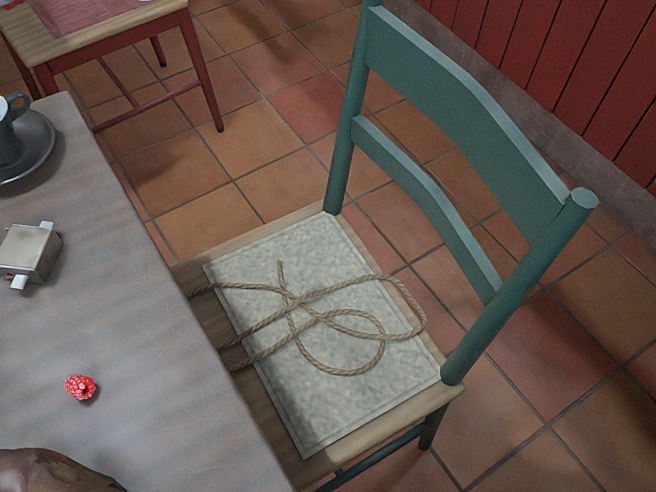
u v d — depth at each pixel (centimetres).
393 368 82.9
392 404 79.9
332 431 77.6
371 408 79.5
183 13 135.4
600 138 149.2
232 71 187.2
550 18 145.1
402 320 87.2
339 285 89.3
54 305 55.9
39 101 71.6
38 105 71.2
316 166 165.2
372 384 81.4
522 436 123.7
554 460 121.1
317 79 186.0
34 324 54.8
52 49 121.1
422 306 140.8
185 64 188.6
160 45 181.2
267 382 81.3
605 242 152.9
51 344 53.7
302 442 76.7
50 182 64.5
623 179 150.3
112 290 57.0
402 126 175.0
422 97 67.6
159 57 183.9
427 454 121.2
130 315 55.5
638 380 131.4
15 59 156.0
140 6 129.9
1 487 41.2
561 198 52.1
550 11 144.1
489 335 69.4
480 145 61.6
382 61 70.6
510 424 125.1
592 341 136.6
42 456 43.9
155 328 54.8
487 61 172.8
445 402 81.3
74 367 52.5
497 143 58.4
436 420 98.5
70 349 53.4
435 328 137.5
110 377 52.0
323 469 75.3
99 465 47.8
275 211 155.9
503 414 126.3
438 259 148.5
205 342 54.1
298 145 169.6
